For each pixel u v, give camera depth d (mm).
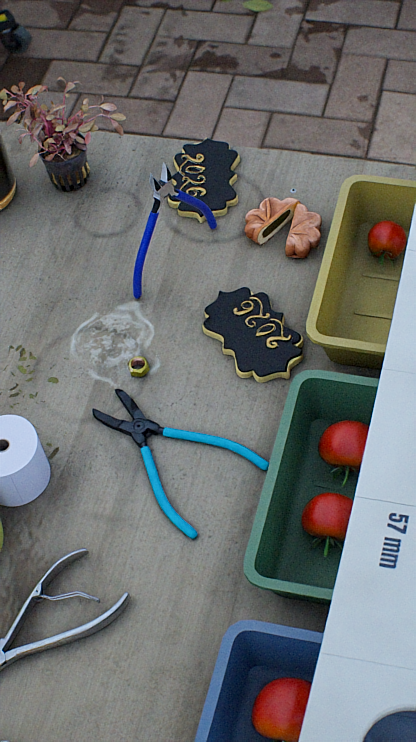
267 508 985
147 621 1000
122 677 973
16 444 1048
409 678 796
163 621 999
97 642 993
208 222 1234
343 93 2536
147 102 2579
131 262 1234
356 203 1206
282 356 1133
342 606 833
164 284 1212
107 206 1284
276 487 1003
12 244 1265
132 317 1192
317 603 995
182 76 2620
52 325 1196
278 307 1181
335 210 1169
